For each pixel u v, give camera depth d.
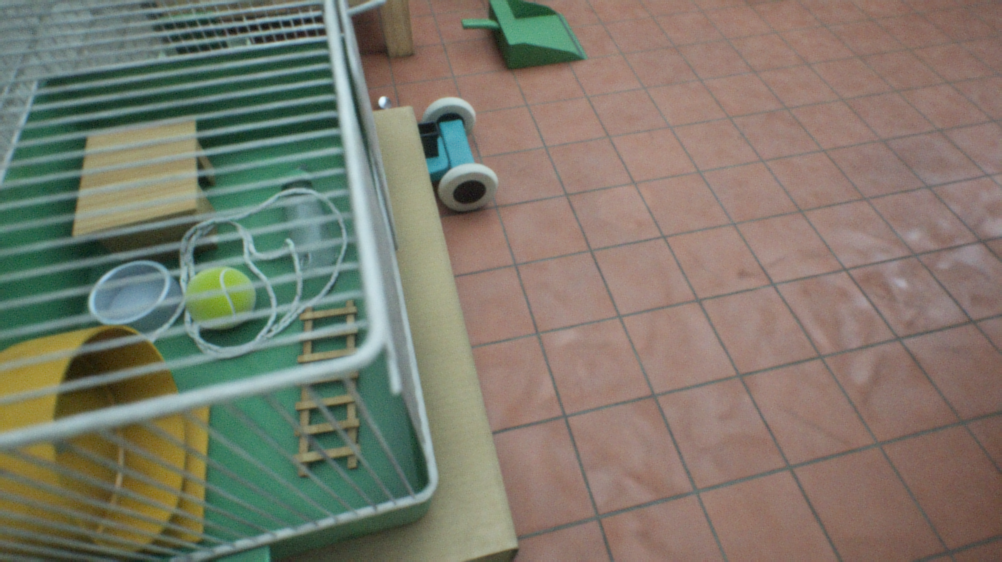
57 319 0.529
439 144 1.058
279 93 0.679
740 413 0.818
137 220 0.538
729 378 0.851
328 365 0.163
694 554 0.706
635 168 1.127
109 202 0.552
